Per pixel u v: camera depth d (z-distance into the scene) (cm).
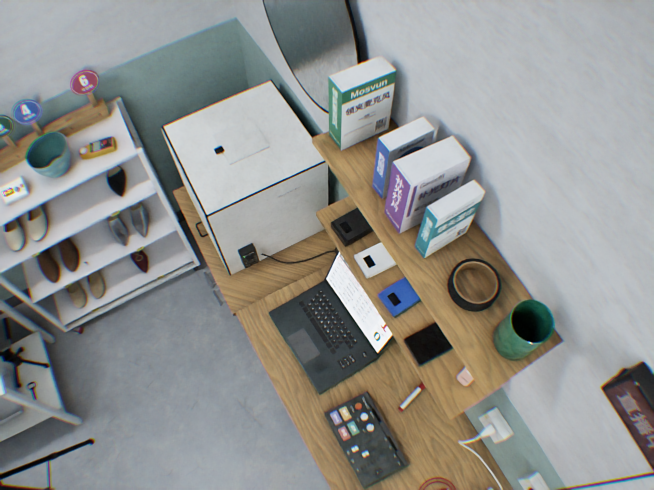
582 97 56.7
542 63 60.2
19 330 243.6
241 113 159.0
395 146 85.3
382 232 94.9
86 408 225.5
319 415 152.2
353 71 91.0
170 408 226.2
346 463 145.4
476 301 88.3
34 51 147.0
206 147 153.0
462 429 149.0
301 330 163.3
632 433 68.7
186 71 191.6
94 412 224.7
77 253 210.3
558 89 59.9
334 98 93.1
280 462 214.9
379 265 123.3
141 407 226.2
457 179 87.3
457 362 113.6
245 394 229.2
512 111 70.9
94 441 218.3
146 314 247.6
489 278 90.0
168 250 245.7
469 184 82.8
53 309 249.1
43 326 244.7
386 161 87.9
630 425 68.5
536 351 83.8
